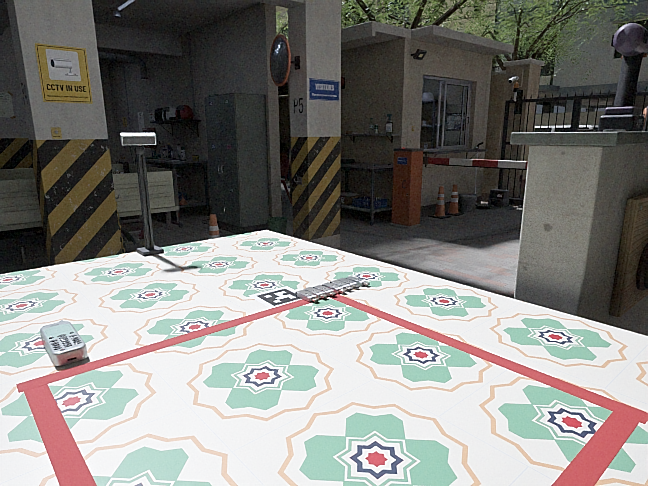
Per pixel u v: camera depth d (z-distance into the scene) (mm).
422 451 486
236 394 594
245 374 644
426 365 666
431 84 8040
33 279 1077
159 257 1264
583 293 915
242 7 5293
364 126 6599
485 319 829
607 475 450
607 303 1040
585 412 551
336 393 595
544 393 592
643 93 5947
